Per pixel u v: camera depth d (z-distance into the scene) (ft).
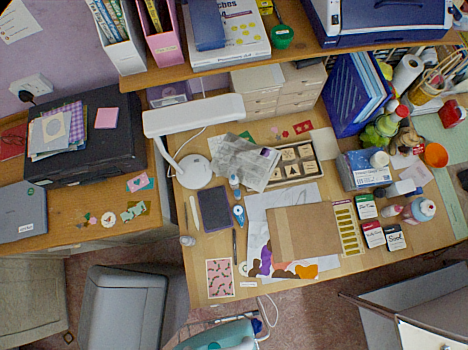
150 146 3.198
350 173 3.192
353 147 3.588
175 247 5.670
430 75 3.065
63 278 5.453
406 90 3.711
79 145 2.679
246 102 3.240
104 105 2.815
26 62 2.557
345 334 5.093
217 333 2.486
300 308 5.269
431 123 3.663
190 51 2.078
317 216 3.316
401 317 2.922
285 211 3.343
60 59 2.685
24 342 3.621
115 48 1.852
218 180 3.501
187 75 2.144
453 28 2.288
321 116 3.731
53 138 2.611
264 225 3.311
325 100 3.721
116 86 2.880
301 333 5.131
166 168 3.858
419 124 3.661
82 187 3.072
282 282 3.128
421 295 4.561
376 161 3.014
